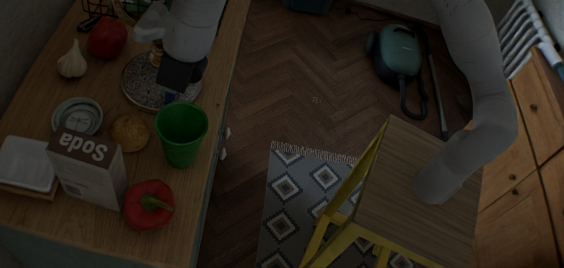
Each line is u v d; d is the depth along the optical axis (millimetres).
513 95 1506
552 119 1260
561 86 1310
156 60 721
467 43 629
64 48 777
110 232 595
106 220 604
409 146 1061
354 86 2218
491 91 753
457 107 2337
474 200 1009
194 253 1224
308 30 2402
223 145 1804
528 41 1981
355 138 2007
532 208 1281
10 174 577
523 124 1416
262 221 1638
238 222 1625
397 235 898
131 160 675
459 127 2242
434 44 2654
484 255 1479
